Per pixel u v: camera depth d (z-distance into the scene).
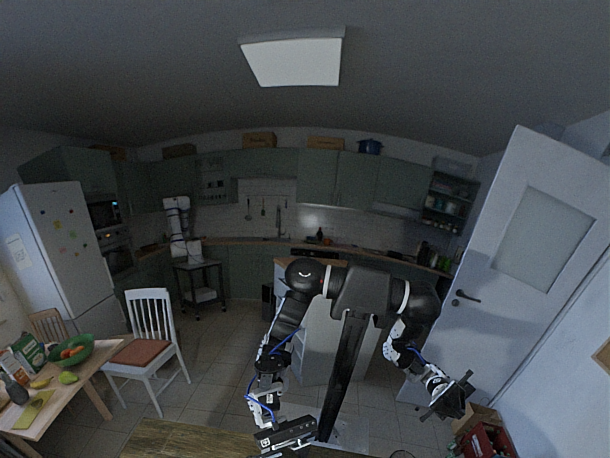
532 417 1.211
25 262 1.090
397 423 1.807
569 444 0.889
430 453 1.648
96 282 1.642
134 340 1.658
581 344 0.758
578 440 0.825
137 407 1.883
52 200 0.854
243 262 2.633
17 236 0.898
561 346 0.907
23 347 0.895
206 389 1.991
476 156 1.062
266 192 2.075
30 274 1.189
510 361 1.304
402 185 1.508
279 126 1.292
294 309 0.557
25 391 0.880
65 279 1.327
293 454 0.670
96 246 1.438
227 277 2.852
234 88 0.678
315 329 1.545
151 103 0.732
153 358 1.508
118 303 1.969
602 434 0.671
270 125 1.273
